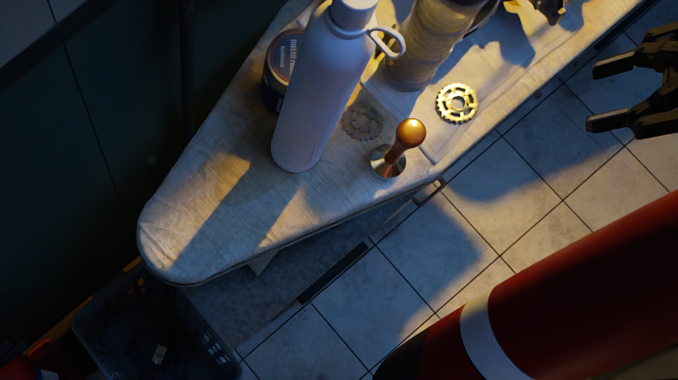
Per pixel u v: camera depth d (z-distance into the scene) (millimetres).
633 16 1555
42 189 941
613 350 331
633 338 317
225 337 1012
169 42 848
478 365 408
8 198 889
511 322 375
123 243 1470
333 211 720
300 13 755
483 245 1650
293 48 670
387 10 753
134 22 750
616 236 316
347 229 1033
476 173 1679
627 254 304
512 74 738
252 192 724
